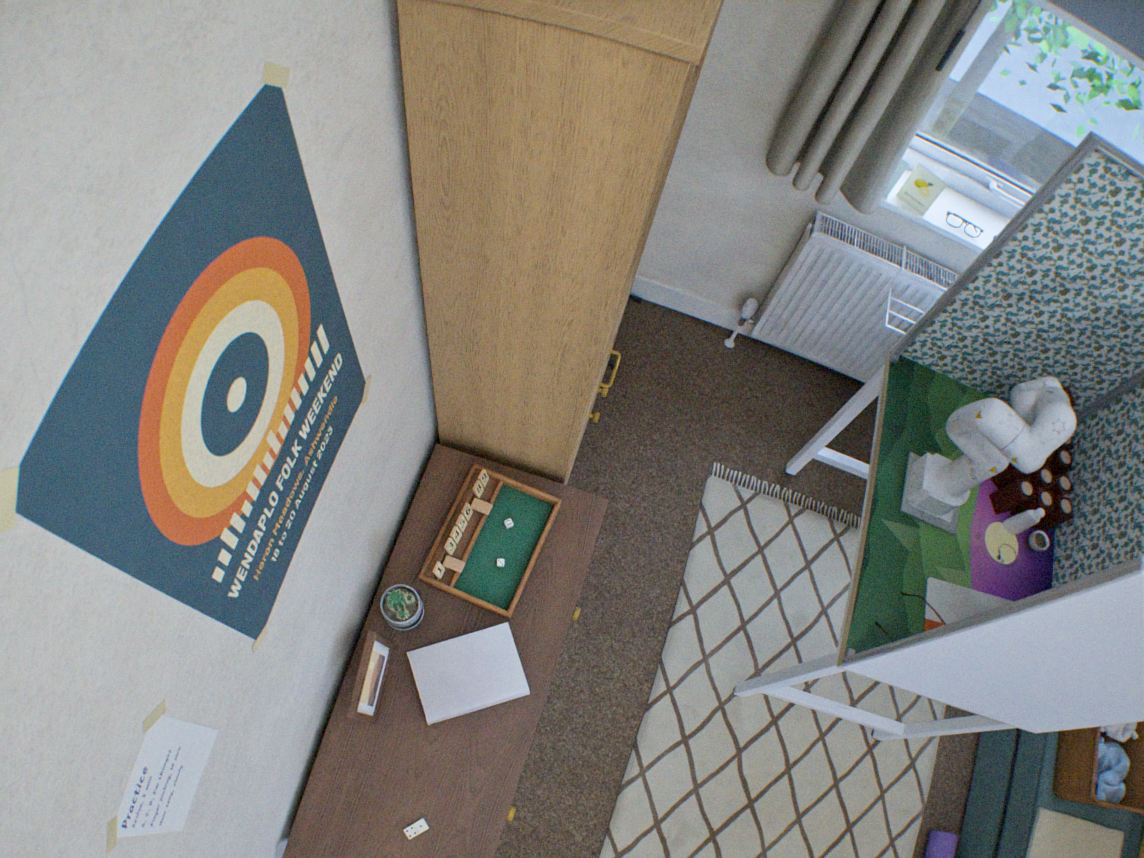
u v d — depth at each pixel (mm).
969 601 1596
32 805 498
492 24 593
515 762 1452
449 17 595
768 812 2203
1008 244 1284
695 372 2601
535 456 1572
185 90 402
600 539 2396
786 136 1622
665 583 2377
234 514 757
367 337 985
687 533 2430
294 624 1097
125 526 546
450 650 1447
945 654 1218
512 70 645
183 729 780
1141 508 1352
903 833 2217
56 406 412
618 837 2146
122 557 555
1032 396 1258
